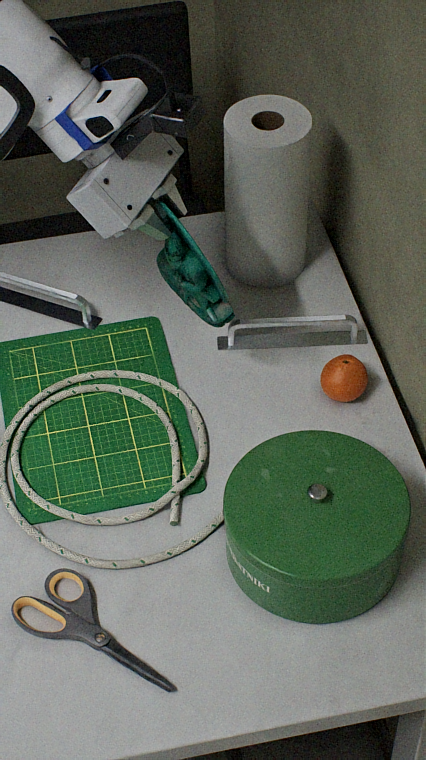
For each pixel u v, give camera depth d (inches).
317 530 50.37
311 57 68.51
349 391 58.74
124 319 64.12
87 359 62.02
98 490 56.33
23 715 48.92
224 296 55.82
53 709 49.07
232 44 90.91
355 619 51.55
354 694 49.20
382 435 58.34
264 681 49.69
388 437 58.25
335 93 64.75
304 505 51.24
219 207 109.32
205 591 52.66
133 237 68.55
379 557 49.47
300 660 50.29
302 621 51.33
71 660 50.55
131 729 48.40
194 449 57.85
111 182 52.21
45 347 62.67
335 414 59.31
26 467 57.35
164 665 50.29
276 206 61.49
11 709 49.11
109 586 52.95
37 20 50.43
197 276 55.88
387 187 58.28
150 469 57.10
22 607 52.34
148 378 60.56
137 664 49.88
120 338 62.98
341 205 67.25
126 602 52.38
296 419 59.15
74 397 60.28
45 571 53.55
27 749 47.93
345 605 50.59
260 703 49.03
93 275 66.49
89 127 50.77
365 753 78.62
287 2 71.98
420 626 51.24
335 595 49.87
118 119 49.89
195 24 96.70
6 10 49.65
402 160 55.35
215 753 78.86
